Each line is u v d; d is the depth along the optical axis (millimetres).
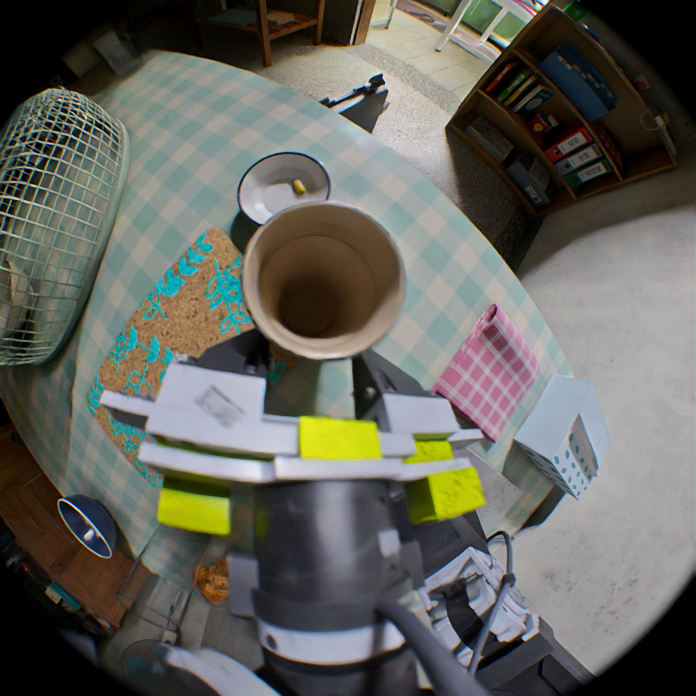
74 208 145
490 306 235
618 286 405
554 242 804
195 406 75
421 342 232
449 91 927
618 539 138
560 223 824
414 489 92
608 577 105
